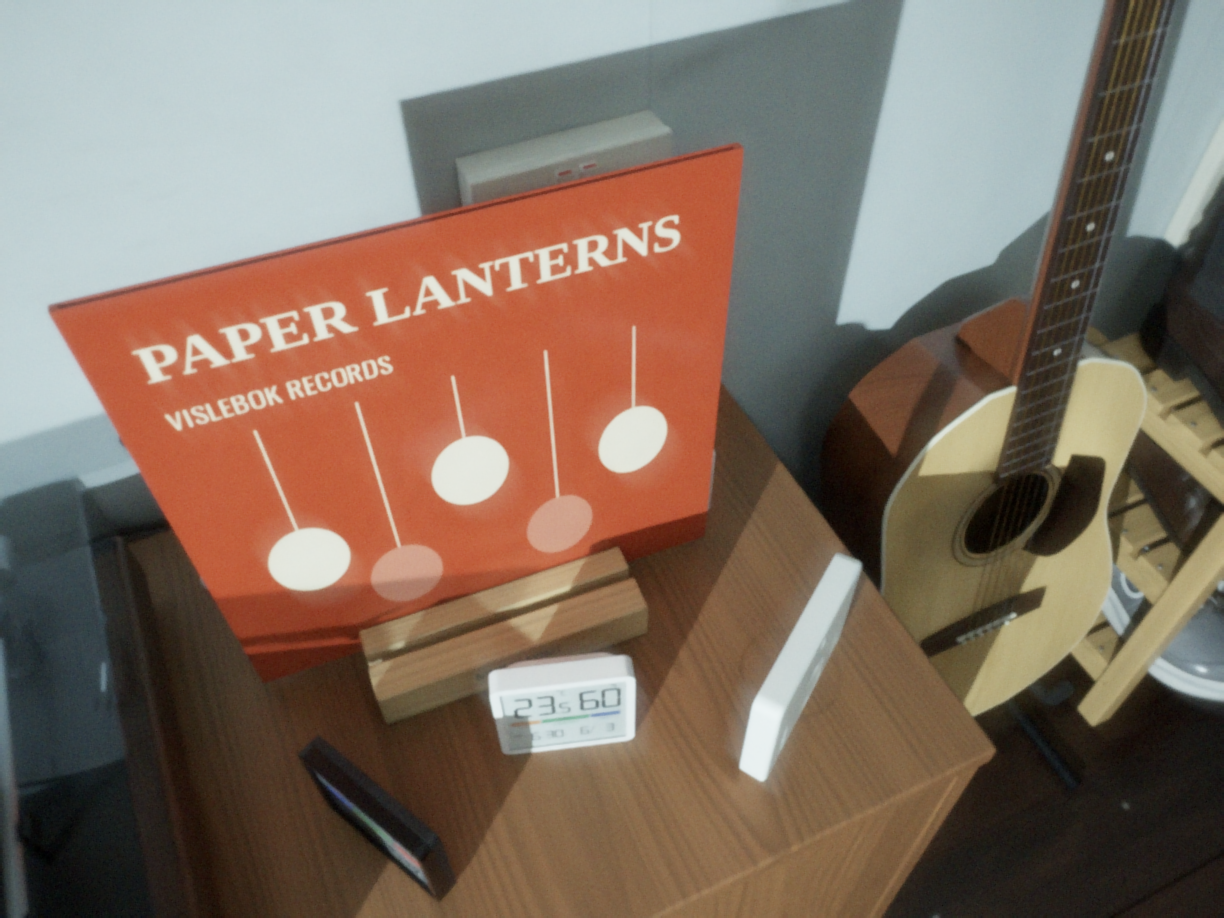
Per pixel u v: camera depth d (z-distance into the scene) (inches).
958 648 40.36
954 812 47.79
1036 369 30.61
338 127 23.77
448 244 17.75
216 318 17.06
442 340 19.30
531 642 24.77
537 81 25.14
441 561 24.35
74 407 26.10
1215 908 44.82
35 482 27.24
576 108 26.17
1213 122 38.67
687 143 28.53
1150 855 46.38
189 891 19.75
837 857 25.72
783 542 28.30
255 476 20.03
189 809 21.79
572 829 23.07
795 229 32.94
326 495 21.19
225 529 20.79
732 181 19.15
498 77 24.61
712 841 22.85
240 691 25.47
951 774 23.96
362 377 19.21
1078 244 28.17
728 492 29.51
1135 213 40.83
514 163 25.44
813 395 40.22
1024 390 31.28
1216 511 42.86
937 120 32.17
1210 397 39.12
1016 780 48.78
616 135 26.22
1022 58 31.82
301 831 23.11
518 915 21.85
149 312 16.50
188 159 22.79
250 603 22.80
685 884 22.24
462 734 24.63
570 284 19.49
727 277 20.98
